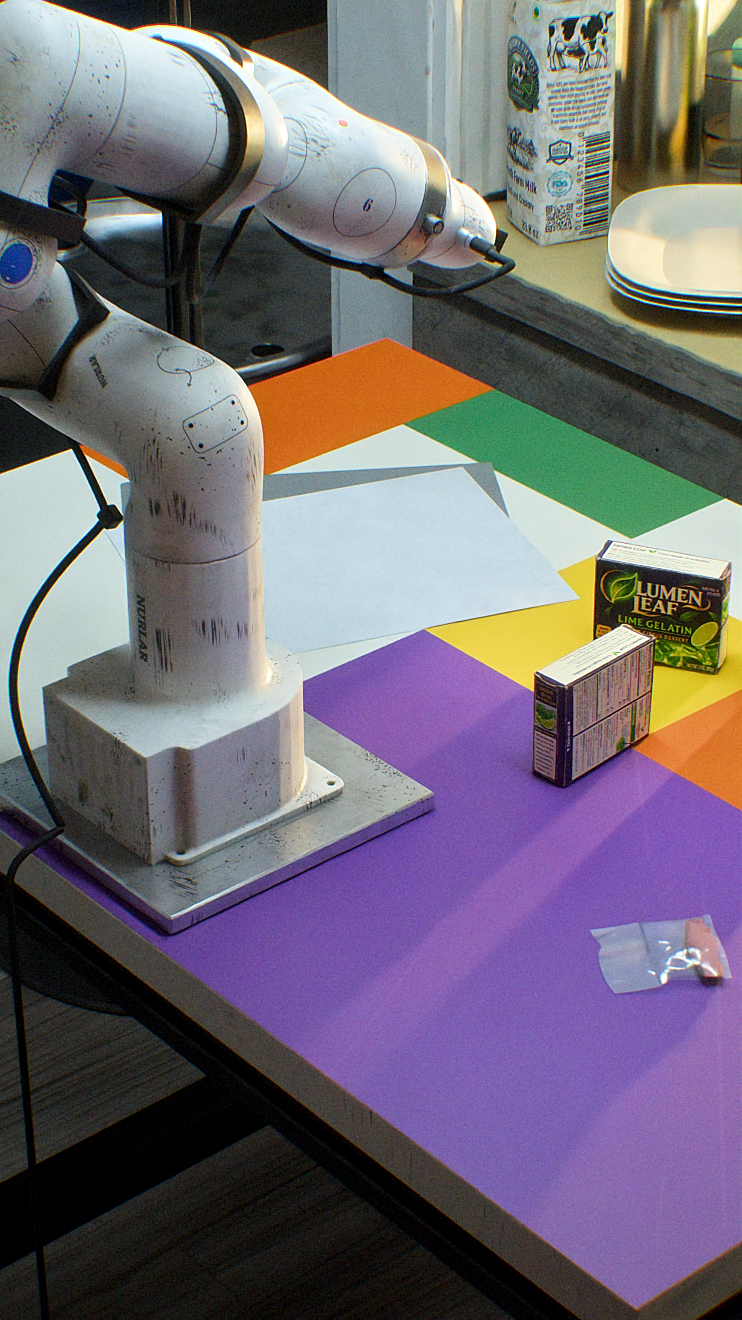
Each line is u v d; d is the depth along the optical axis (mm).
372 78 2431
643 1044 1520
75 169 1453
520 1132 1457
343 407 2210
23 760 1744
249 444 1578
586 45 2300
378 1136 1477
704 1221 1398
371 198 1572
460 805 1722
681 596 1832
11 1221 2360
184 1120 2469
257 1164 2757
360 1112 1483
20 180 1410
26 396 1622
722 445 2210
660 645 1856
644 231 2333
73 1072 2881
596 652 1738
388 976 1573
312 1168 2752
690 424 2231
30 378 1623
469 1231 1439
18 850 1692
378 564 1985
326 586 1958
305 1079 1517
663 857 1673
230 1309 2584
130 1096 2848
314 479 2101
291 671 1688
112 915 1627
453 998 1555
